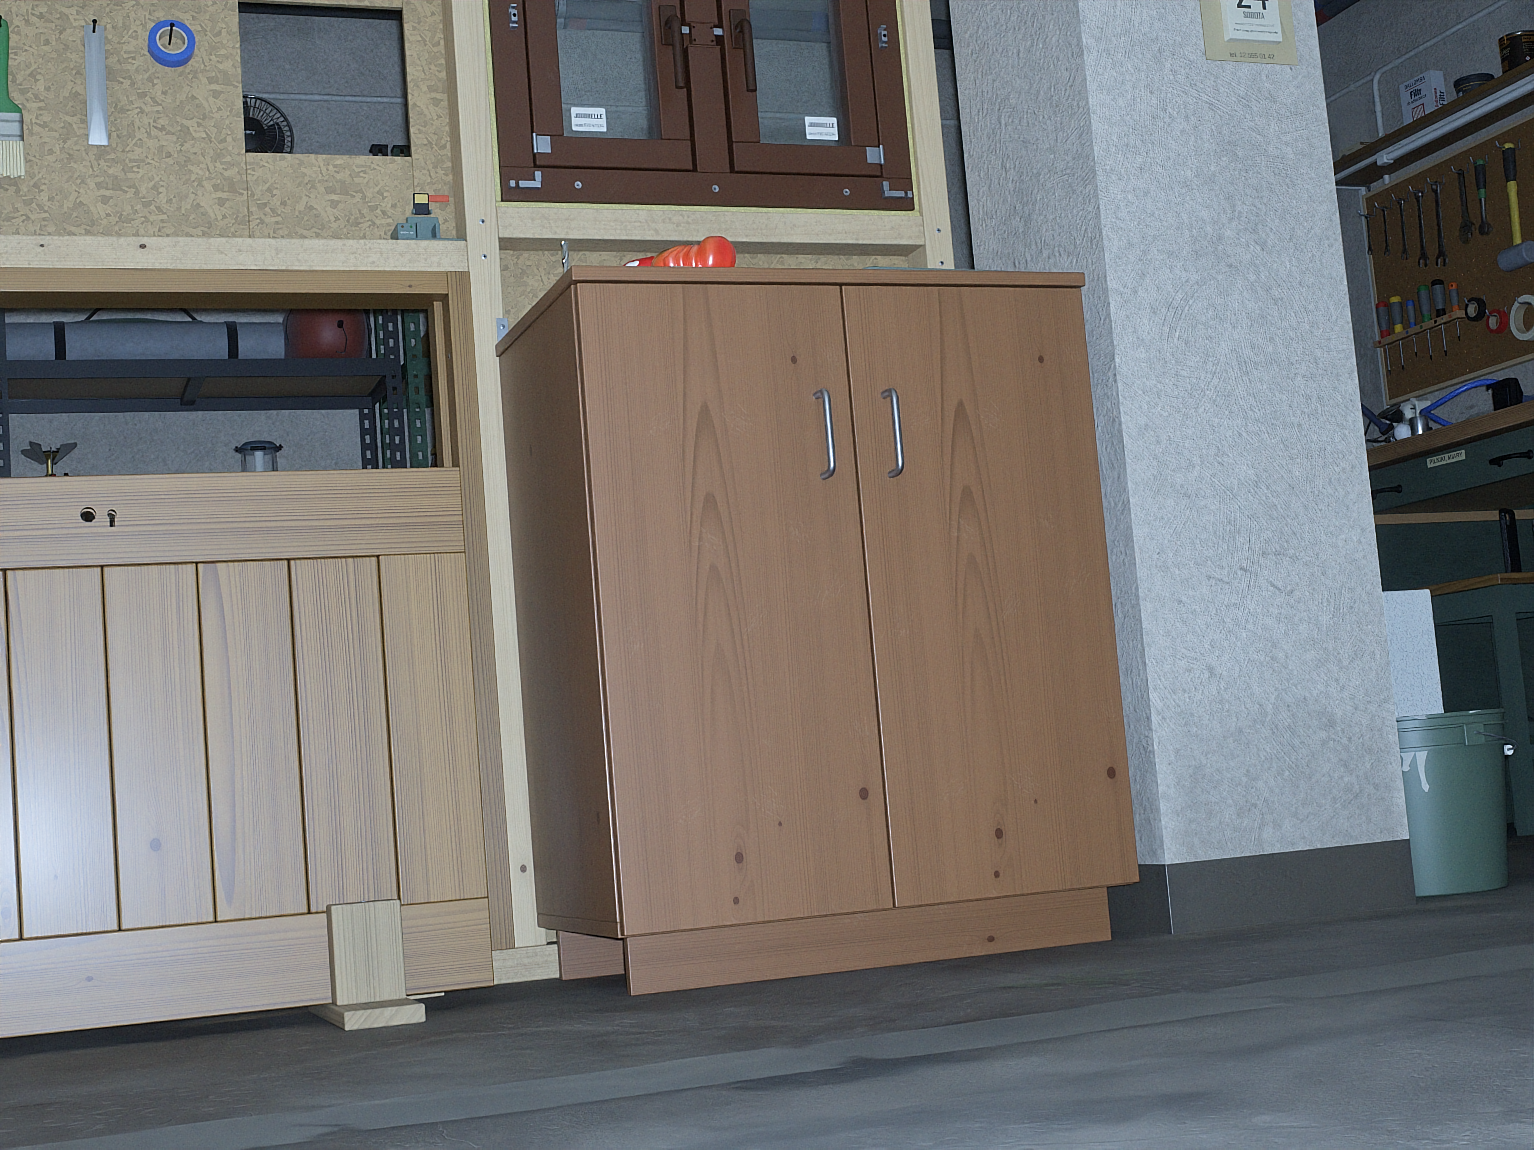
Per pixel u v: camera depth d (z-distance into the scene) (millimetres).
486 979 2466
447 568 2514
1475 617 4528
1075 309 2693
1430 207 5527
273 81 5231
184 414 5049
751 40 3007
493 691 2788
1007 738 2580
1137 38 2814
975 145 3095
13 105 2704
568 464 2521
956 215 5860
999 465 2625
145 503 2400
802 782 2479
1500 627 4446
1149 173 2793
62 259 2671
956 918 2584
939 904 2542
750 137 3034
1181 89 2828
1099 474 2674
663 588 2450
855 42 3114
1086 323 2805
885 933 2549
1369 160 5527
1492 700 5090
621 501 2446
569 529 2529
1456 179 5424
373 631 2479
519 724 2801
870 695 2524
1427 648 3315
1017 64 2960
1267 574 2776
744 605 2482
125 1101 1801
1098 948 2550
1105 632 2647
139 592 2391
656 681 2432
